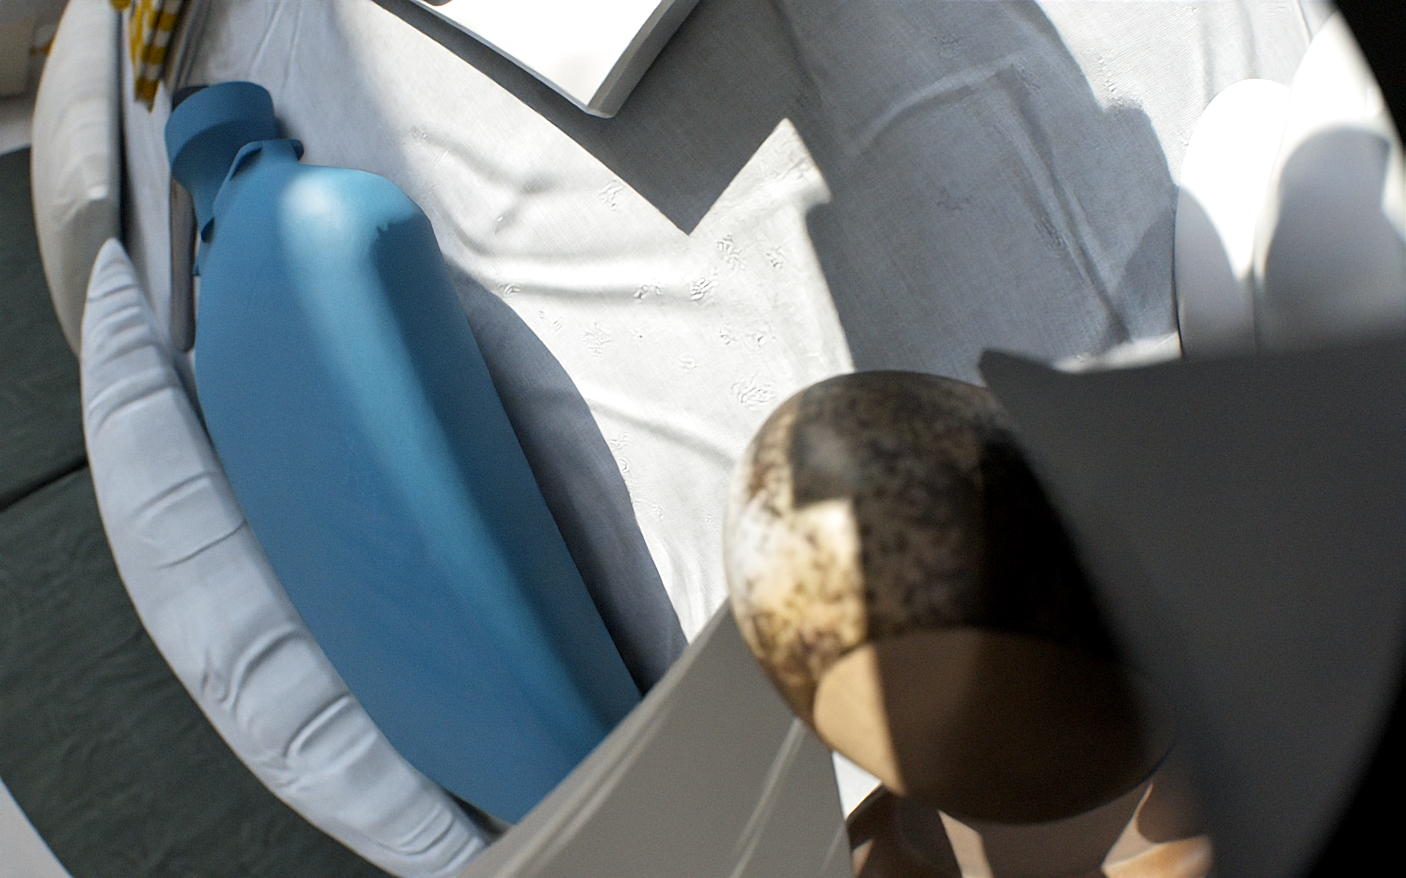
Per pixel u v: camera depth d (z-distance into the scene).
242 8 0.150
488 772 0.143
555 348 0.134
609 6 0.079
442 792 0.320
